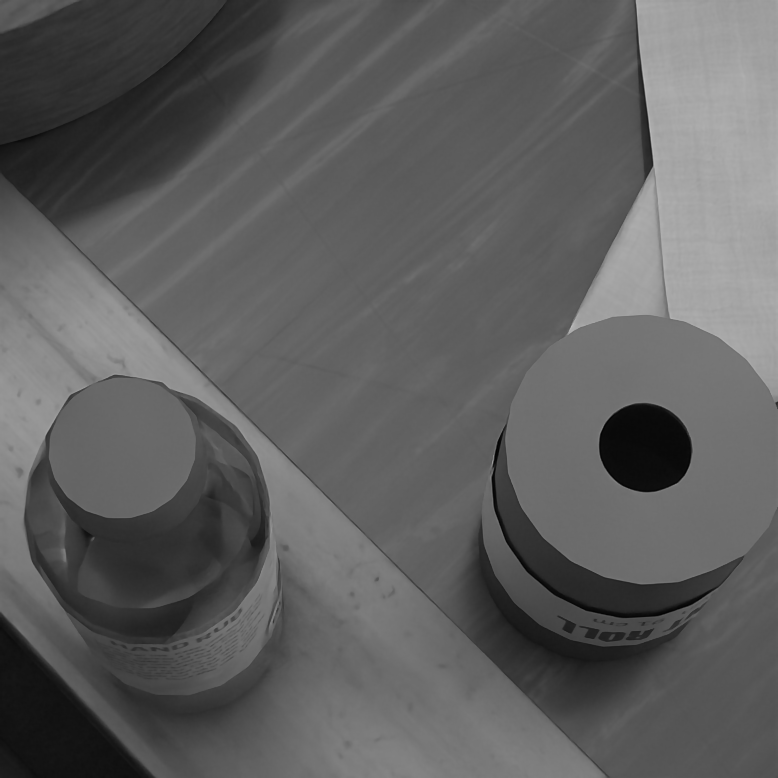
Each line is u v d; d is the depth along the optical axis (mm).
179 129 645
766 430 502
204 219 635
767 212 637
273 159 642
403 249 633
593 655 581
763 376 610
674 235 630
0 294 626
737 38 650
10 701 1283
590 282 631
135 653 488
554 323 626
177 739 583
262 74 652
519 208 639
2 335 622
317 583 599
